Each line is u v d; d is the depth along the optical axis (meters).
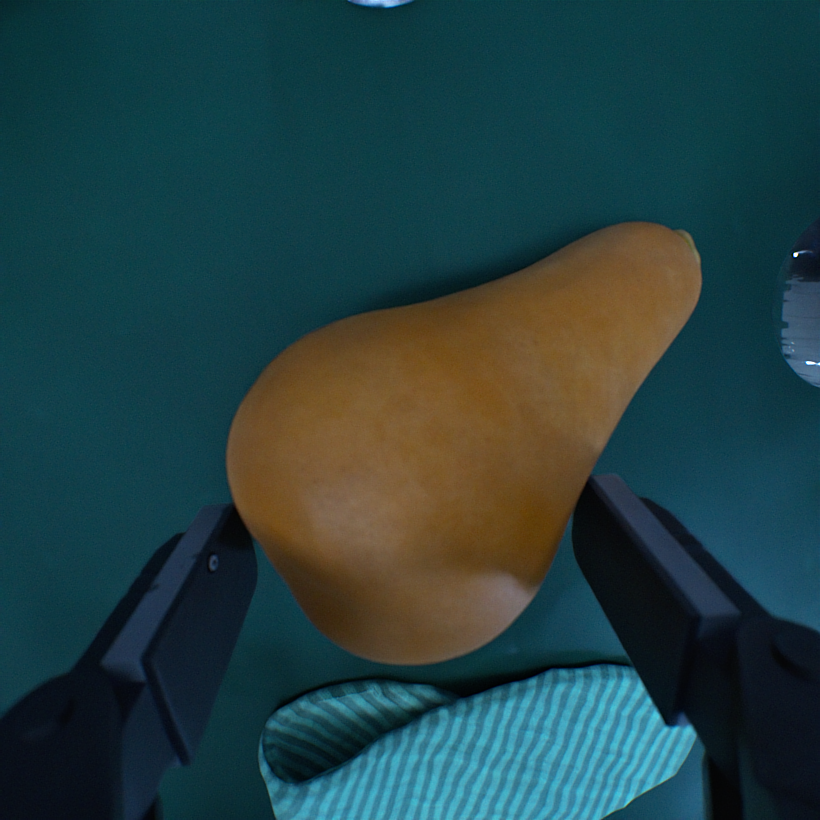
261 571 0.129
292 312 0.119
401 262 0.120
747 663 0.051
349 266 0.119
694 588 0.062
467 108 0.115
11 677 0.127
